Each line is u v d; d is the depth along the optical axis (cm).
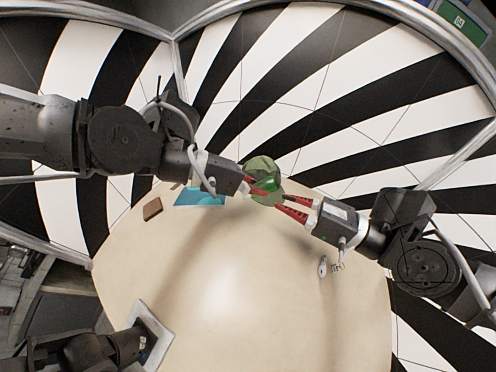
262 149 39.5
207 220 29.9
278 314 17.1
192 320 16.3
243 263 23.4
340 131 16.3
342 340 10.7
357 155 18.0
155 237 26.5
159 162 8.2
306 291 19.2
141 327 12.1
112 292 15.9
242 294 19.7
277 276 21.7
